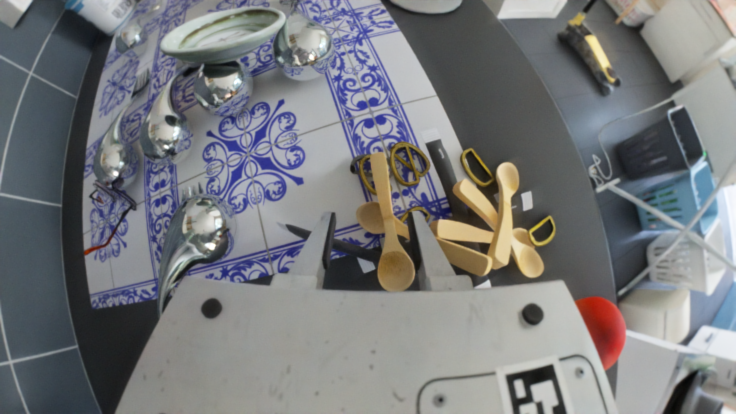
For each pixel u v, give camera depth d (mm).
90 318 190
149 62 230
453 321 51
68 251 211
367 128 172
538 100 157
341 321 55
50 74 199
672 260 627
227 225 143
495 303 53
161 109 154
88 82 265
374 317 55
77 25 235
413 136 166
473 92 166
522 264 134
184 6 242
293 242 167
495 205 140
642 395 280
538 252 142
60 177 229
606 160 955
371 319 54
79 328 192
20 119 155
